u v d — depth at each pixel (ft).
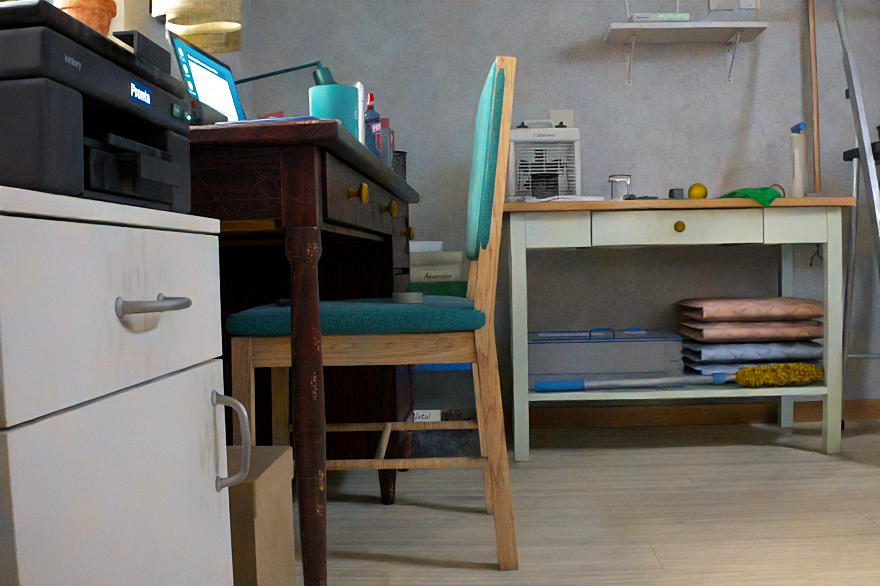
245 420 3.749
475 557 5.697
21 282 2.212
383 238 6.862
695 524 6.241
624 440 9.330
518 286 8.404
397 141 10.163
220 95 5.906
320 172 4.189
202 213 4.121
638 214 8.312
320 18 10.150
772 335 8.619
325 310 5.363
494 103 5.287
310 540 4.175
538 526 6.344
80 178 2.595
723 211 8.258
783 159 9.891
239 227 4.246
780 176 9.902
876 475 7.365
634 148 9.995
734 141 9.917
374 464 5.411
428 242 9.861
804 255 9.928
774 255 9.950
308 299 4.122
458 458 5.431
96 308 2.654
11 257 2.164
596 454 8.690
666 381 8.442
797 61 9.824
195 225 3.557
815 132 9.698
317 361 4.151
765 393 8.315
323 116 4.807
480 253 5.330
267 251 6.933
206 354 3.687
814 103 9.683
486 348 5.357
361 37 10.131
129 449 2.871
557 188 9.055
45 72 2.388
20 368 2.198
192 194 4.120
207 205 4.118
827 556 5.400
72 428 2.475
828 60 9.799
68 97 2.511
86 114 3.017
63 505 2.400
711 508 6.631
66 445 2.434
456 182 10.143
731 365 8.709
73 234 2.508
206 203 4.117
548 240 8.384
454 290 8.439
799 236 8.229
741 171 9.929
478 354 5.358
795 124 9.862
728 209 8.255
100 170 2.709
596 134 10.015
